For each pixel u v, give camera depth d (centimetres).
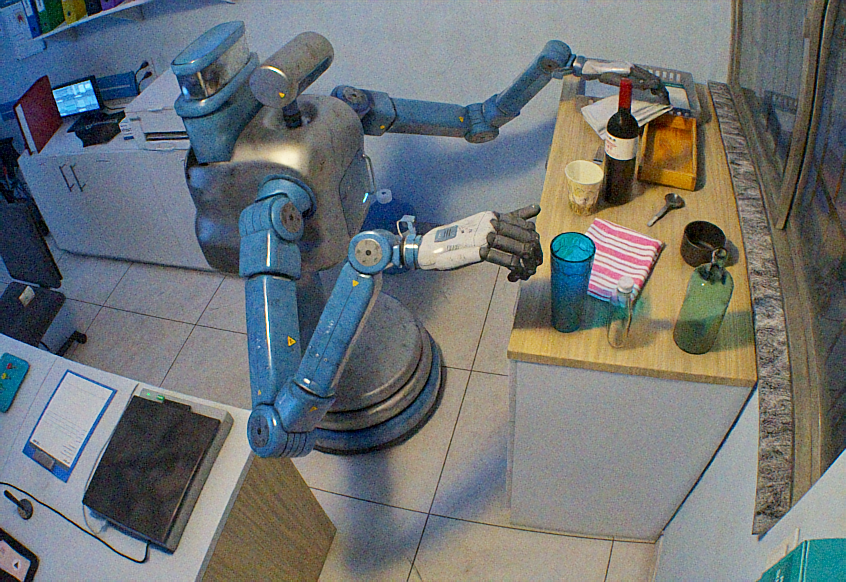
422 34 206.8
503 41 200.8
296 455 121.8
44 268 210.1
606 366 112.9
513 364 123.6
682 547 135.6
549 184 150.3
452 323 246.5
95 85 240.5
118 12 205.1
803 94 93.5
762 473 83.7
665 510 154.7
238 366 242.3
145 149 226.8
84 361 252.1
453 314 249.7
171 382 239.6
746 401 112.3
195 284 278.7
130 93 255.2
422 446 209.7
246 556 130.9
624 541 175.2
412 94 227.9
